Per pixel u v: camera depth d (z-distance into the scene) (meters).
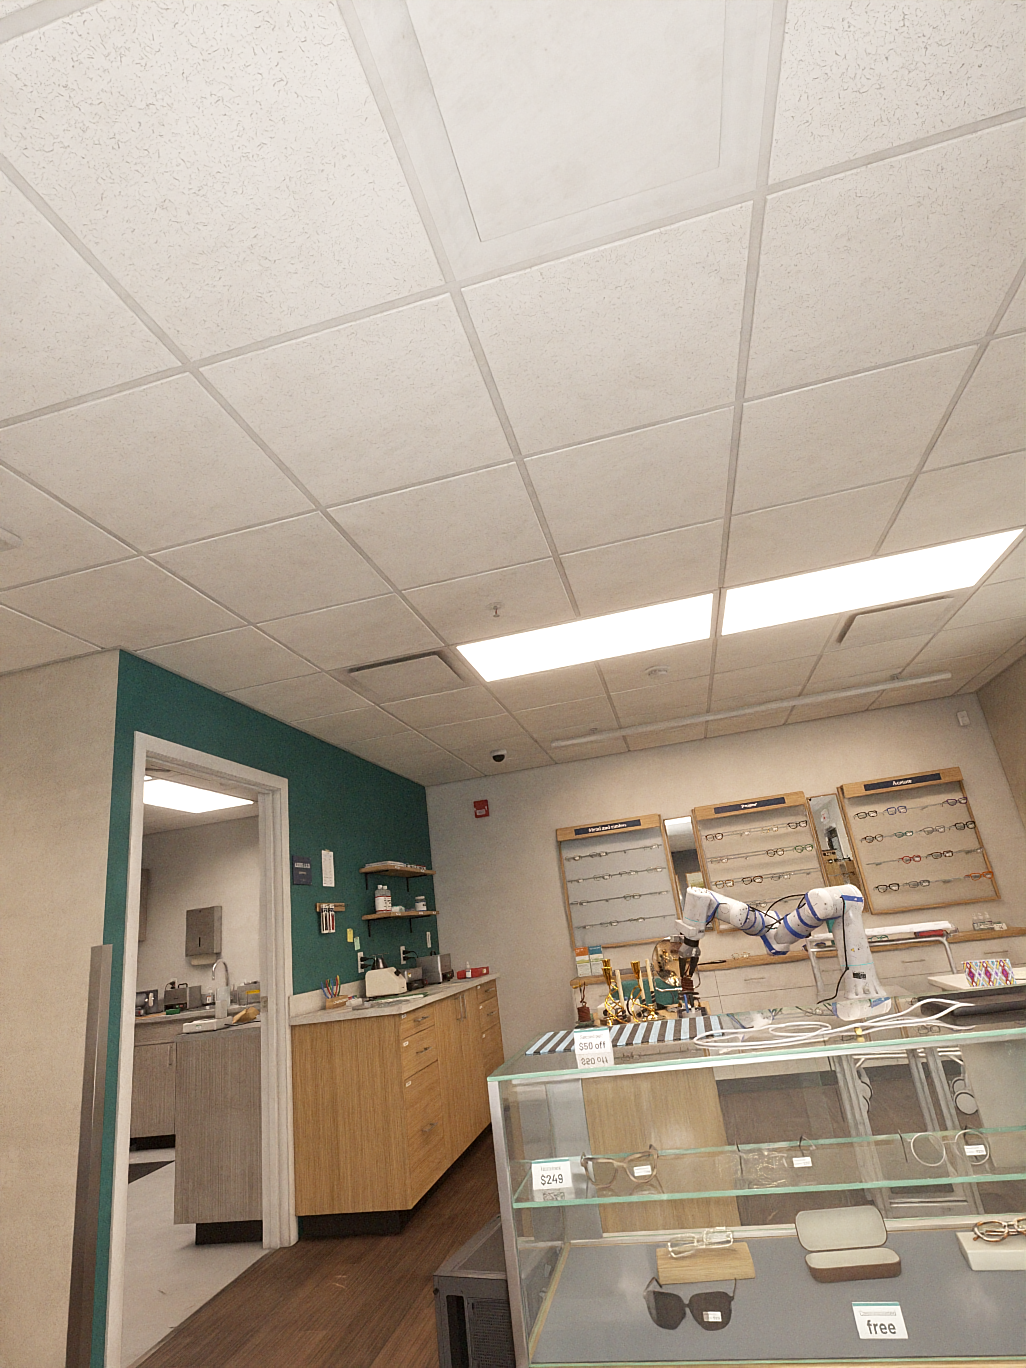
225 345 1.539
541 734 5.010
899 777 5.240
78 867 2.622
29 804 2.754
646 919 5.458
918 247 1.520
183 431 1.768
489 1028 4.769
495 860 5.882
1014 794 5.119
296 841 3.926
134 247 1.308
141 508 2.037
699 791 5.664
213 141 1.156
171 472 1.907
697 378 1.815
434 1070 3.713
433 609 2.898
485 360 1.678
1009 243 1.540
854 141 1.286
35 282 1.348
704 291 1.560
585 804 5.844
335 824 4.420
